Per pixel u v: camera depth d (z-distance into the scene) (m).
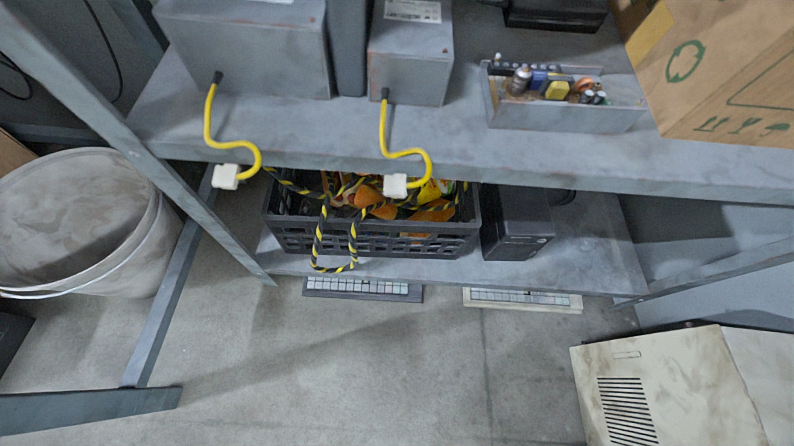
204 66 0.331
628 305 0.776
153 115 0.341
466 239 0.626
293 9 0.298
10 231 0.621
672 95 0.357
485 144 0.346
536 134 0.357
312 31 0.291
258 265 0.658
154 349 0.595
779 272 0.543
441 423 0.683
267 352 0.728
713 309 0.637
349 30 0.296
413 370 0.727
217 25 0.291
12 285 0.533
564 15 0.427
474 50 0.420
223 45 0.308
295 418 0.673
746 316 0.584
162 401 0.624
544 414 0.701
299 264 0.705
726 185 0.339
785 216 0.540
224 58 0.321
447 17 0.341
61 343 0.717
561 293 0.734
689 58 0.342
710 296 0.644
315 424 0.670
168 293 0.632
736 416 0.412
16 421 0.377
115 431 0.650
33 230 0.657
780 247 0.502
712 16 0.324
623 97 0.393
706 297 0.651
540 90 0.371
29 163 0.626
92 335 0.727
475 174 0.345
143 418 0.661
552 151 0.347
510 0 0.430
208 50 0.314
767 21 0.276
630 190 0.356
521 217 0.617
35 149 0.947
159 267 0.690
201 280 0.795
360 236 0.626
